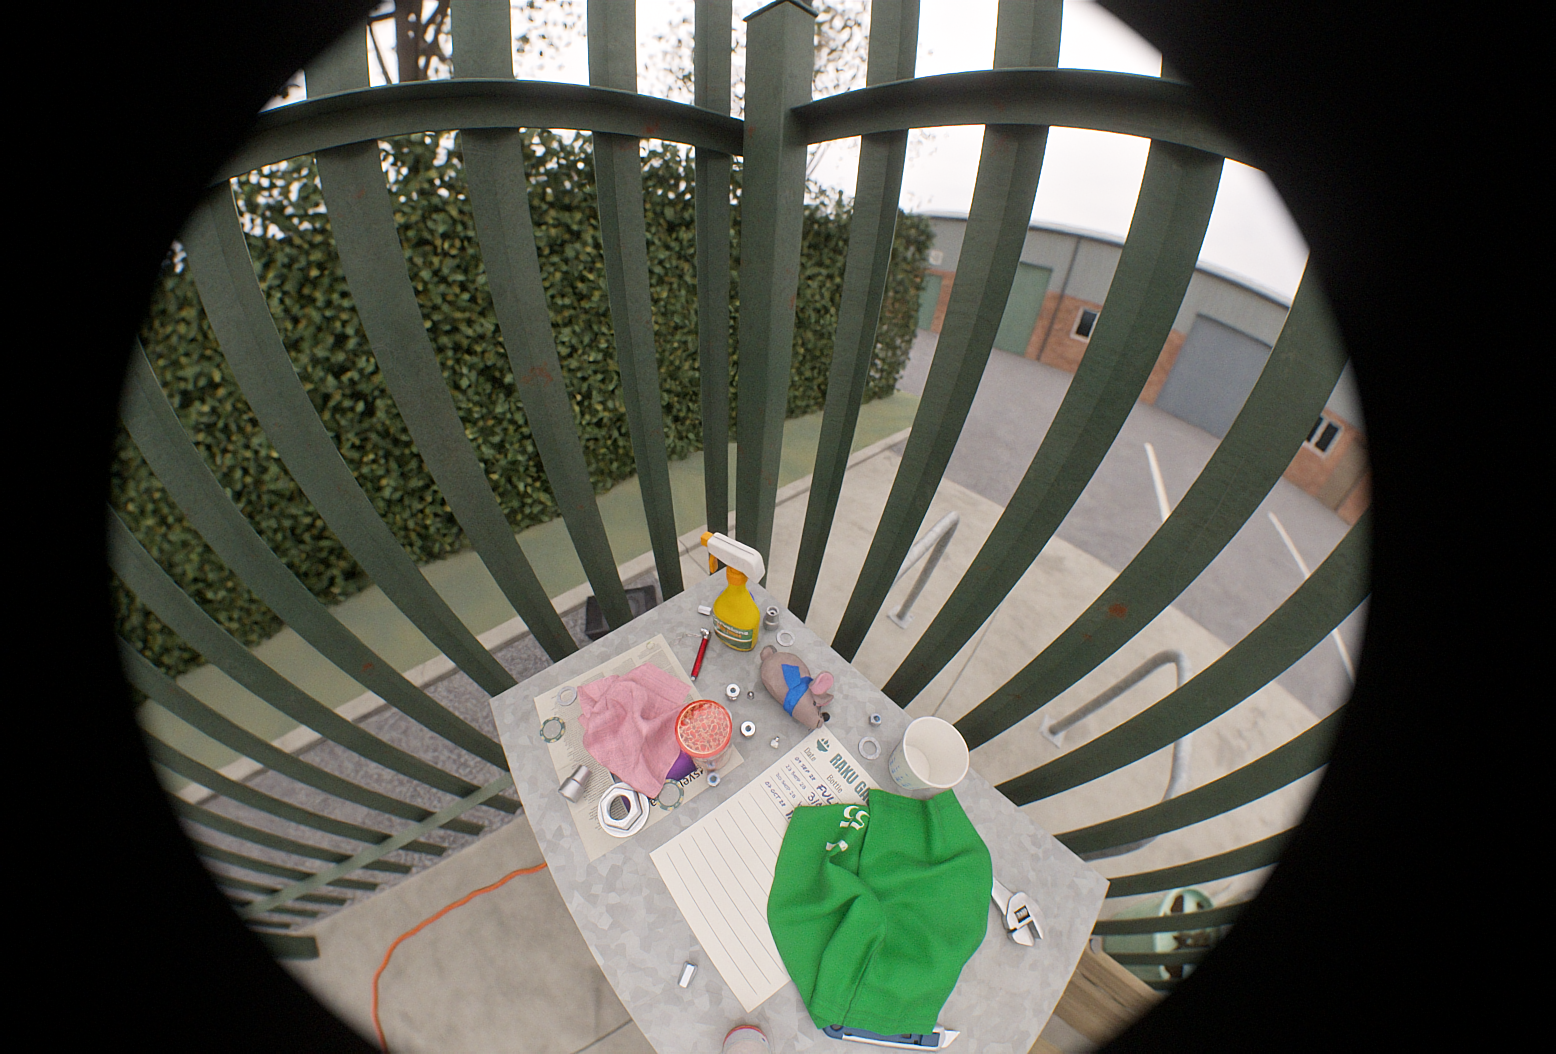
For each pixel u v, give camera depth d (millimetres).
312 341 938
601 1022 532
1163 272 176
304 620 338
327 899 510
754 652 573
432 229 1202
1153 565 270
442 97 182
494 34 169
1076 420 292
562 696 495
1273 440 146
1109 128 139
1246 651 195
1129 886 335
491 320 1466
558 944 688
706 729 375
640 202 378
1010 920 252
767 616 590
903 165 290
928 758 424
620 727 458
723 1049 176
